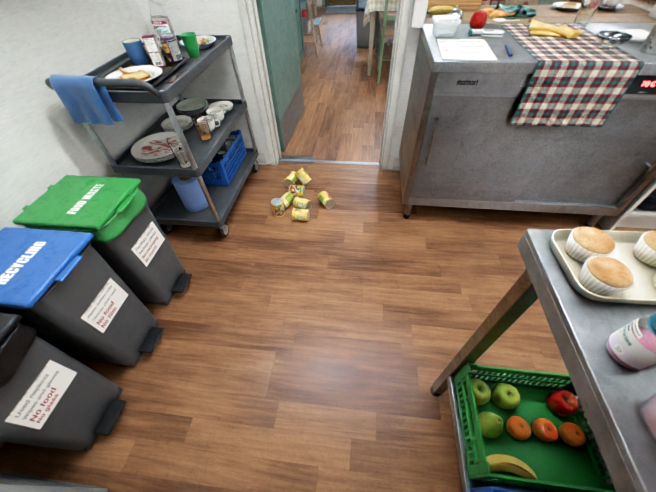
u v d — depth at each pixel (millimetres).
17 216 1060
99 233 1058
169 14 1644
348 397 1197
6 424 800
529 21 1479
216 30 1677
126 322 1208
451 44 1281
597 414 368
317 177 2194
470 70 1170
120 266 1229
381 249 1713
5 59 1052
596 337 410
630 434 335
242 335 1386
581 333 414
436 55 1207
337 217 1902
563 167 1487
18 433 835
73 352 1201
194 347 1354
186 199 1664
